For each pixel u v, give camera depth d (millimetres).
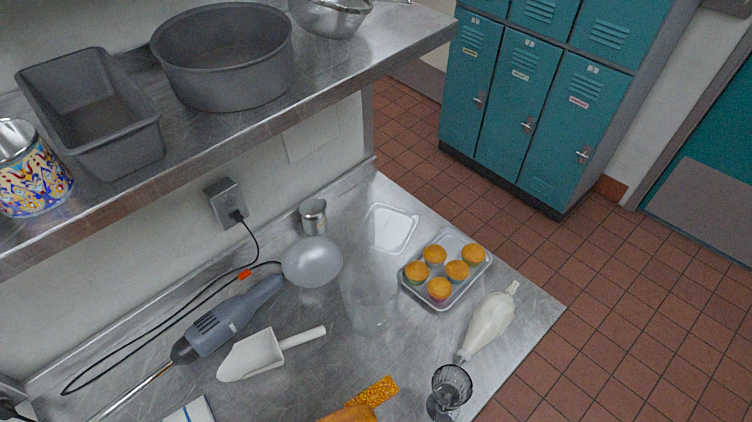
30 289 795
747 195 1976
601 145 1933
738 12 1593
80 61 609
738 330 1958
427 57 2942
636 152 2214
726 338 1934
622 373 1837
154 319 1045
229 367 935
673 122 2003
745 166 1918
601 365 1861
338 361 971
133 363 975
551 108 1969
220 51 734
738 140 1883
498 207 2459
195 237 1012
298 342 969
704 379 1817
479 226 2370
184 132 595
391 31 777
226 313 965
